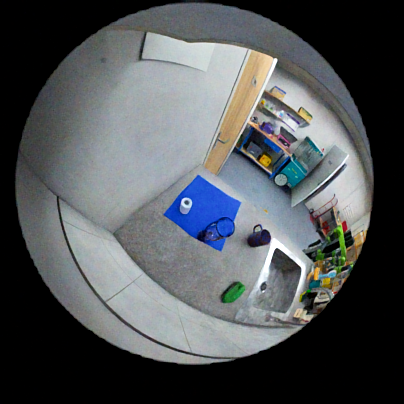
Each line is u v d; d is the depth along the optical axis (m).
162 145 0.316
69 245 0.067
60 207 0.089
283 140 1.739
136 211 0.431
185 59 0.135
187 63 0.148
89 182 0.166
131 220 0.387
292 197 2.206
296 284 0.284
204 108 0.343
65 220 0.089
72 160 0.107
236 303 0.246
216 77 0.248
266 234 0.408
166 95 0.194
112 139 0.167
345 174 0.843
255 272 0.348
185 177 0.589
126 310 0.058
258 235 0.388
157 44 0.072
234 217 0.508
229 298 0.232
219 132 0.669
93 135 0.124
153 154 0.309
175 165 0.473
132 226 0.374
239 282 0.292
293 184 2.028
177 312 0.141
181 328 0.076
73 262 0.055
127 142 0.205
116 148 0.189
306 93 0.912
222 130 0.688
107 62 0.051
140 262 0.301
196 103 0.292
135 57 0.075
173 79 0.169
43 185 0.054
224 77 0.270
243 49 0.171
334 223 1.124
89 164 0.147
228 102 0.432
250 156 2.464
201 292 0.275
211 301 0.252
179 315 0.130
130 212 0.392
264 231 0.414
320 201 1.804
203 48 0.124
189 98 0.254
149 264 0.306
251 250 0.417
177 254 0.357
